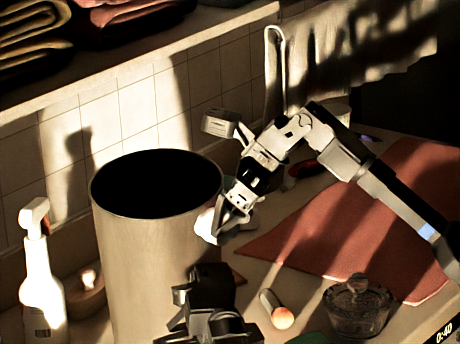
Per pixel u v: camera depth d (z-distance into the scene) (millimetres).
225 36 2478
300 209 2448
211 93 2482
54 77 1674
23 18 1642
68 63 1729
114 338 1945
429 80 3513
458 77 3656
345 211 2434
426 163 2638
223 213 1740
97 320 2085
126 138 2302
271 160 1689
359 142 1665
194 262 1817
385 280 2165
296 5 2656
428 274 2178
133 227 1760
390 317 2054
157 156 1991
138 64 1748
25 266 2143
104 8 1788
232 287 1588
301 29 2149
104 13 1779
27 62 1665
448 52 3570
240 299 2132
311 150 2743
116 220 1770
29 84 1651
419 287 2135
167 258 1788
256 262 2257
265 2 1980
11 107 1571
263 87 2623
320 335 1957
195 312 1544
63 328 1991
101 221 1806
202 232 1741
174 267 1800
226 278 1606
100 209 1788
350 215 2416
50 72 1683
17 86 1646
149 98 2331
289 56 2144
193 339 1689
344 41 2252
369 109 3276
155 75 2330
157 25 1855
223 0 1957
